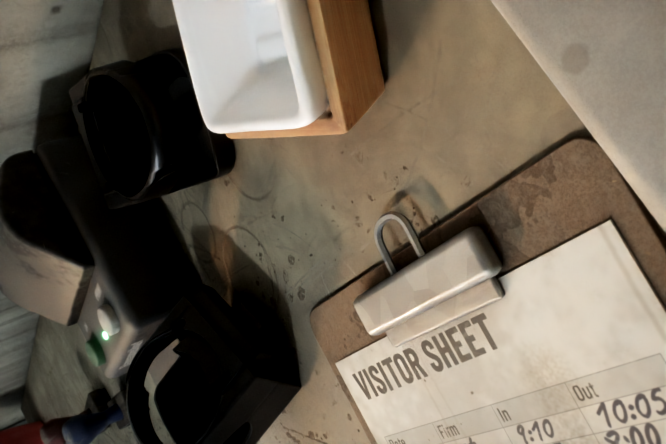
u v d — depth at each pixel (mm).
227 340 453
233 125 340
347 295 398
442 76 300
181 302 475
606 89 81
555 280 283
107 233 531
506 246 299
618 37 78
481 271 298
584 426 296
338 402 449
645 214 247
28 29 507
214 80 354
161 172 423
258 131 350
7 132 596
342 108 298
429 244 334
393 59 318
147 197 438
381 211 358
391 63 320
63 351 934
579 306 278
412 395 379
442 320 336
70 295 556
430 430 377
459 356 341
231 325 455
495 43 275
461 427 357
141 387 492
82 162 550
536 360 305
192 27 347
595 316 274
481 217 304
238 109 347
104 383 837
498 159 292
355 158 360
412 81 314
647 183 81
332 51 293
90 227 528
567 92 86
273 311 475
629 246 255
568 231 273
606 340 274
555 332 292
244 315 469
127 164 481
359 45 308
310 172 393
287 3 284
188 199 516
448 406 360
